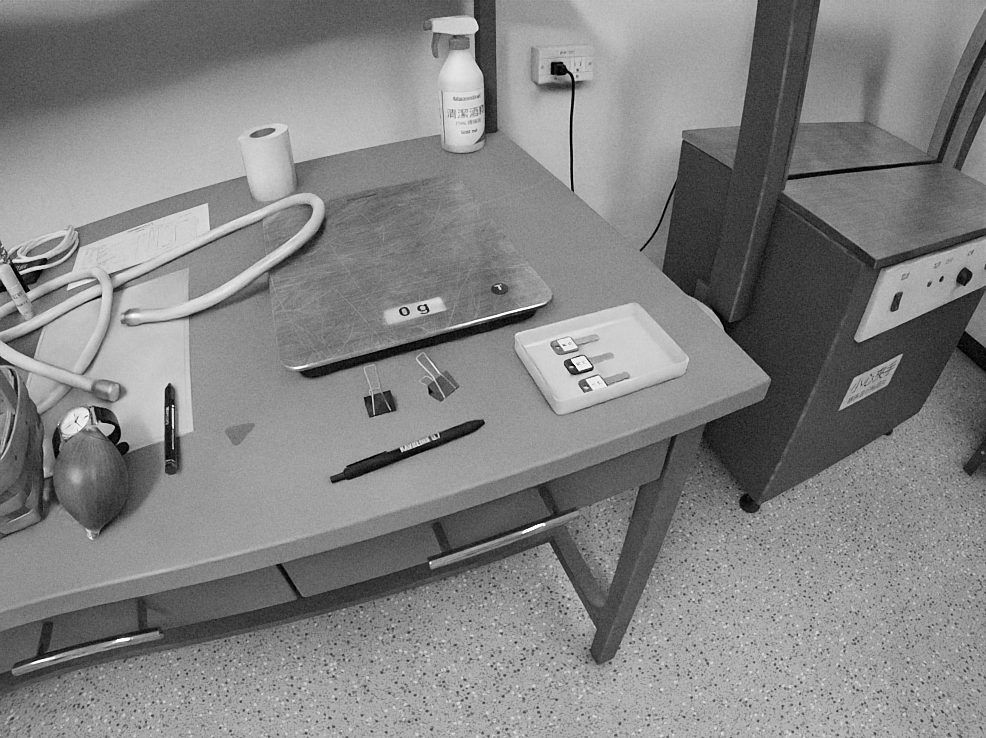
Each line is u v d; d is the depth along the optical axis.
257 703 1.028
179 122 0.880
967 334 1.809
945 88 1.564
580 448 0.489
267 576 0.504
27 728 0.939
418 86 1.023
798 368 1.069
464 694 1.077
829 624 1.137
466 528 0.571
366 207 0.756
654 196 1.402
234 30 0.823
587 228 0.764
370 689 1.078
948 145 1.175
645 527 0.747
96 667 1.037
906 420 1.604
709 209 1.205
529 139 1.182
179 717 0.978
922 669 1.017
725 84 1.263
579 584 1.098
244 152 0.805
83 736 0.929
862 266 0.854
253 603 0.524
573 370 0.551
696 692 1.056
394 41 0.950
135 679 1.028
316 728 0.999
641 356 0.571
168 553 0.402
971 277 1.006
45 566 0.378
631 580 0.842
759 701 1.021
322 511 0.441
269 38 0.858
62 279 0.692
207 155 0.941
